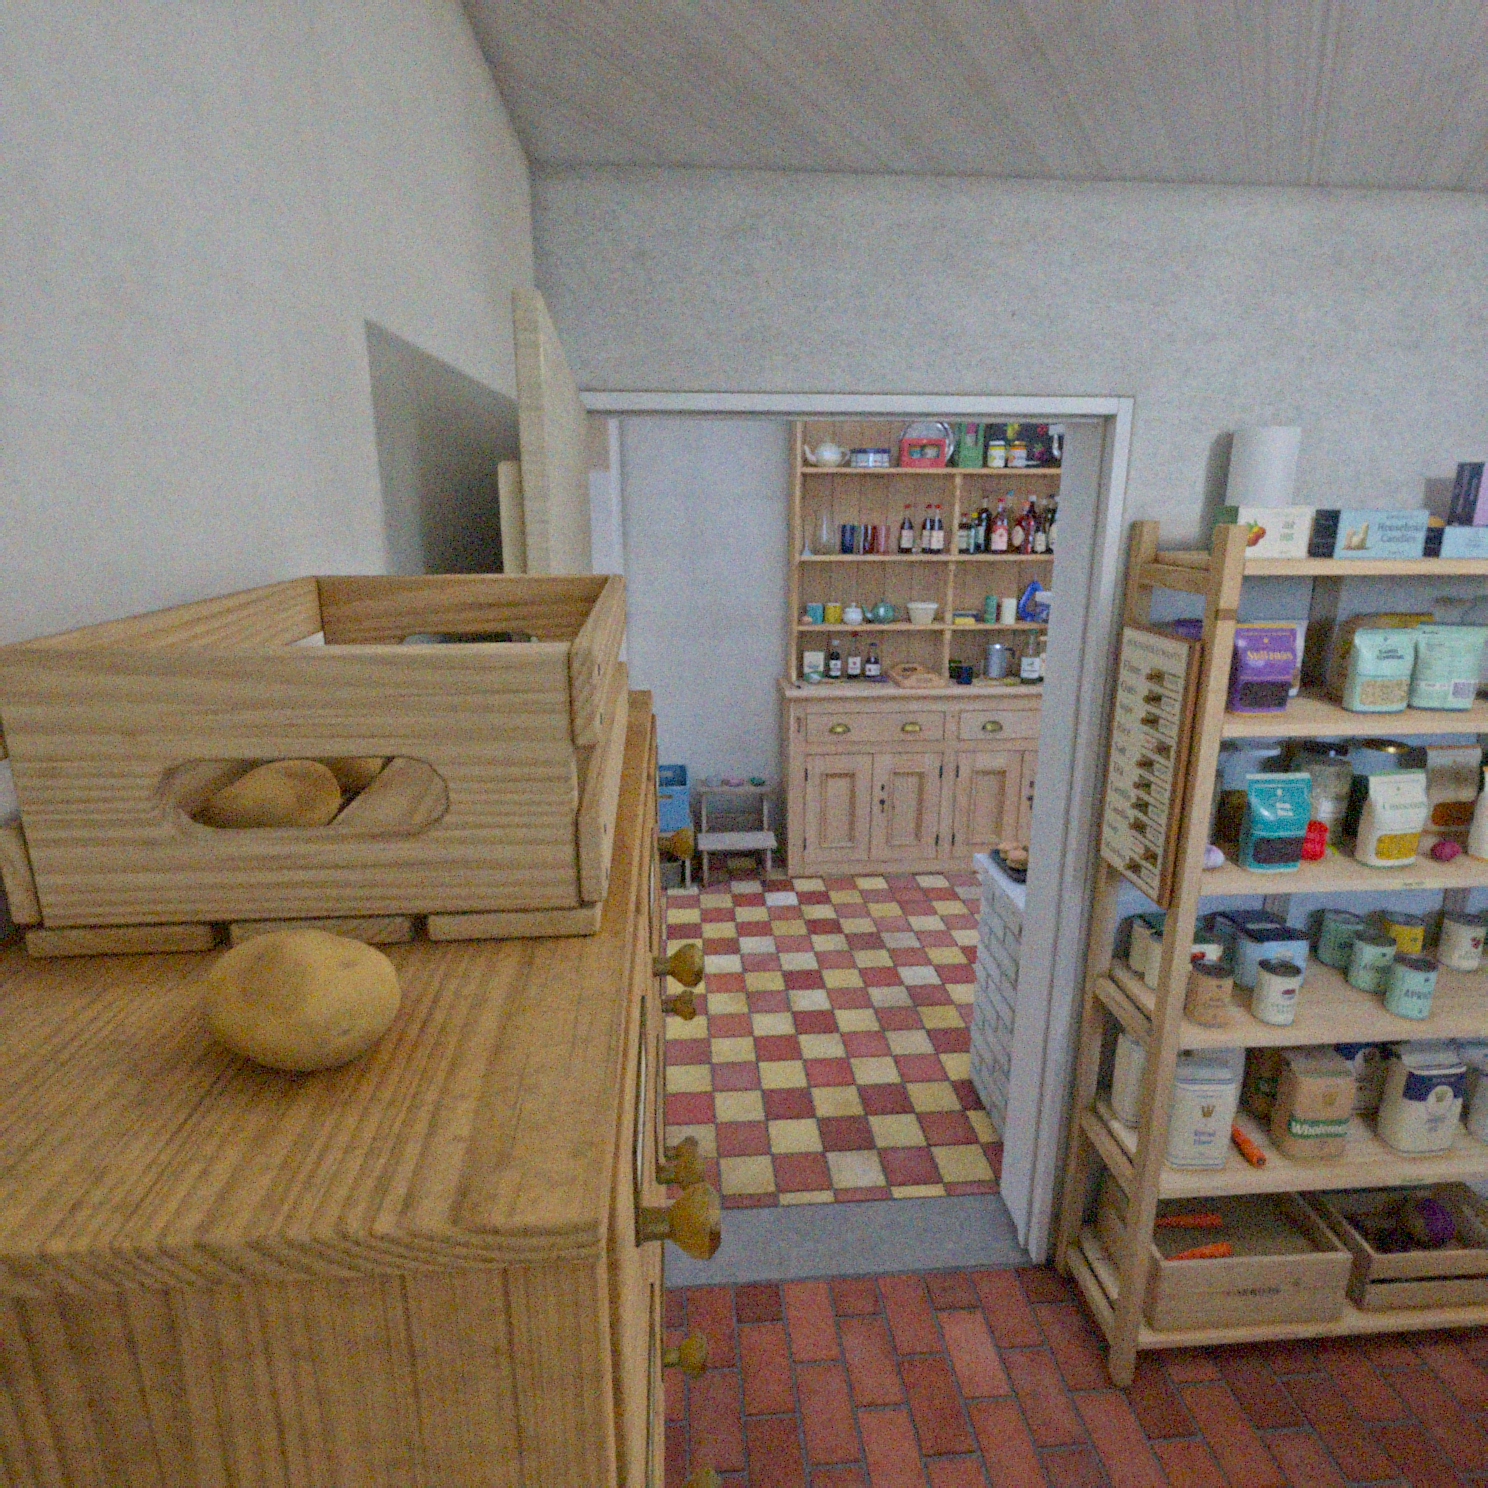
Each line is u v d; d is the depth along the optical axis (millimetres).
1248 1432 1913
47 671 282
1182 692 1660
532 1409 212
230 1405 205
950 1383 2017
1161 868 1744
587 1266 203
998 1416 1945
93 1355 199
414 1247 194
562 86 1318
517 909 318
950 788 4657
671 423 4426
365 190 734
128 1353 200
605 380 1724
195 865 302
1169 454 1842
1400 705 1725
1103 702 1969
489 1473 216
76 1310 196
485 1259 196
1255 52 1212
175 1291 197
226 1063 250
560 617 574
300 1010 227
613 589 483
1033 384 1787
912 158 1594
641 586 4610
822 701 4489
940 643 4783
